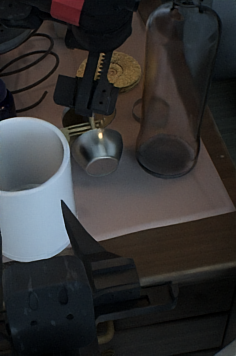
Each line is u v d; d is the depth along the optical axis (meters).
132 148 0.909
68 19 0.596
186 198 0.850
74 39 0.679
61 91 0.701
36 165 0.842
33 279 0.382
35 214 0.749
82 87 0.678
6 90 0.870
